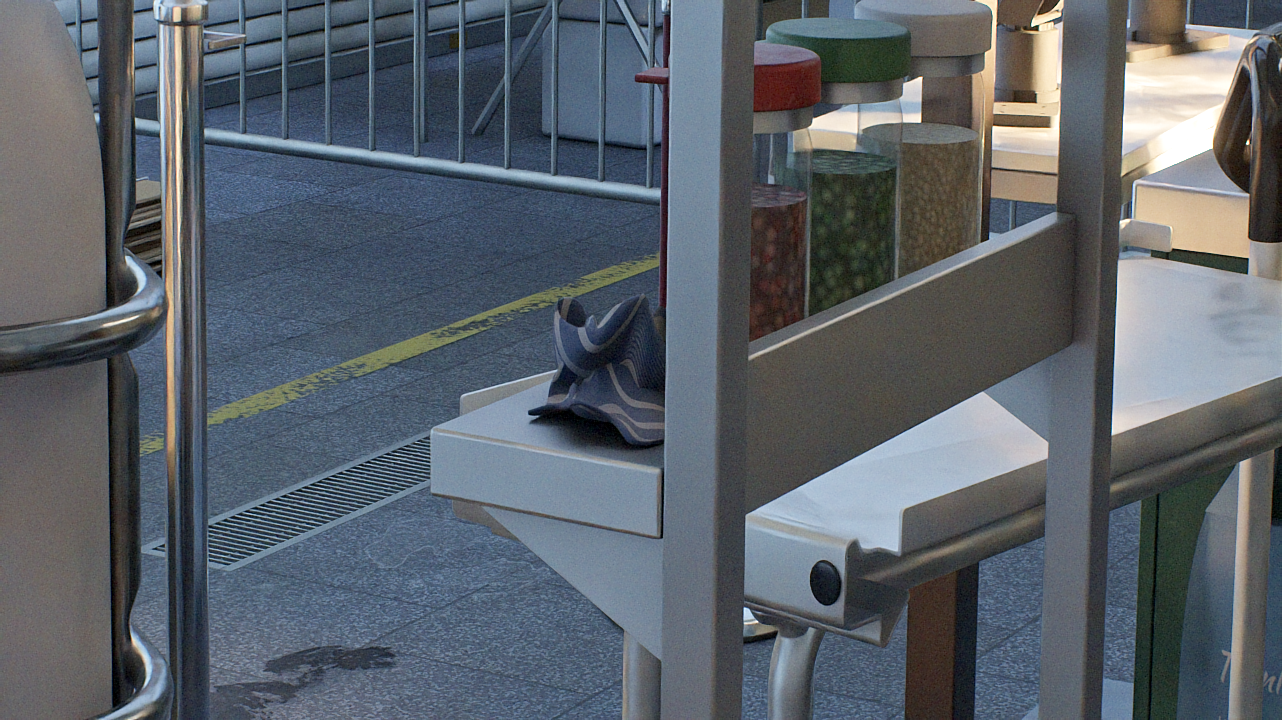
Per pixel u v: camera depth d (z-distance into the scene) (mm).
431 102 9528
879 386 1431
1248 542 2545
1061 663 1649
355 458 5915
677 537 1293
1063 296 1605
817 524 1851
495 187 8336
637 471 1298
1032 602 5197
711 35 1254
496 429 1344
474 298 7146
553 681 4800
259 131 9027
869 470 1959
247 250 7566
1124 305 2390
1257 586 2550
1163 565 2937
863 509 1881
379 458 5916
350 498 5672
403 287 7234
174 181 3846
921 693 2999
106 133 2128
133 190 2141
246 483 5749
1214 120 3358
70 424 2051
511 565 5328
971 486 1849
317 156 7463
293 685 4762
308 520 5563
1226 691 2882
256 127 9085
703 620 1292
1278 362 2235
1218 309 2384
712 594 1288
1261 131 2492
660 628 1316
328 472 5820
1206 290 2443
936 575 2014
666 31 5005
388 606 5115
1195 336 2302
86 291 2057
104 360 2099
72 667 2075
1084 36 1596
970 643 3005
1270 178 2495
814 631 1922
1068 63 1602
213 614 5062
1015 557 5423
